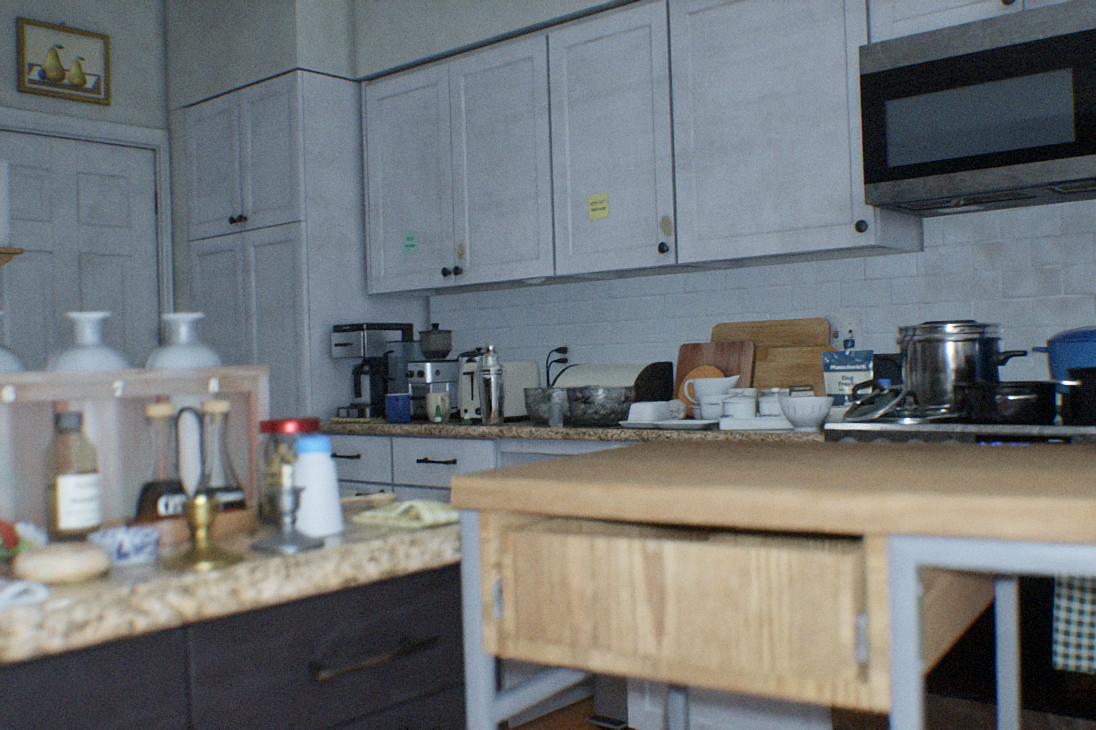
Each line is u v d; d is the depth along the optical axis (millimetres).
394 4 3853
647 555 1027
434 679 1244
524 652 1109
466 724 1282
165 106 4402
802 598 944
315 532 1208
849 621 921
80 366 4118
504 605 1120
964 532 870
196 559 1040
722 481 1030
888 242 2786
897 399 2403
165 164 4384
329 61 3925
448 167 3719
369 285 4007
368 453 3560
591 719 3122
